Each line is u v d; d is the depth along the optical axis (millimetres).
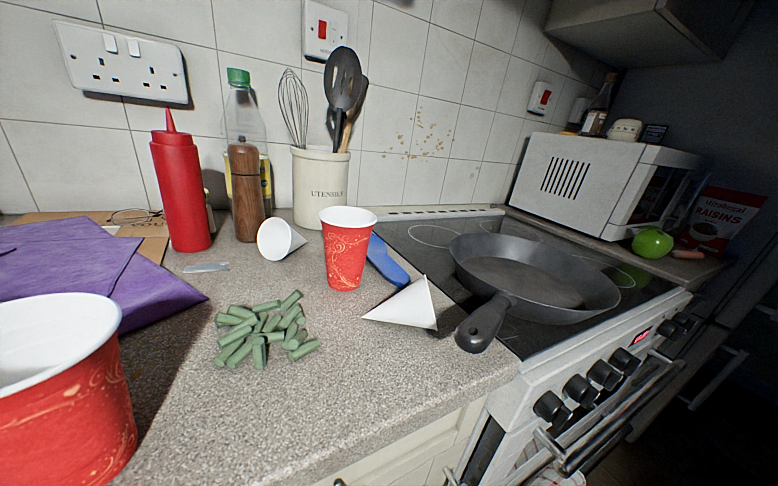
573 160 826
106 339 143
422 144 799
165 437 202
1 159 438
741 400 1556
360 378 270
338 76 478
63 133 457
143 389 231
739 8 773
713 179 896
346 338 316
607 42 840
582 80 1006
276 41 537
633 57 931
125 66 435
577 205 830
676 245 887
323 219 346
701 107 901
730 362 932
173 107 508
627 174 719
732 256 860
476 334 244
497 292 393
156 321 298
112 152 495
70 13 408
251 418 222
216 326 302
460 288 473
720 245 814
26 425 127
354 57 458
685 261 749
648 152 679
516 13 760
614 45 854
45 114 439
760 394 1598
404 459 344
